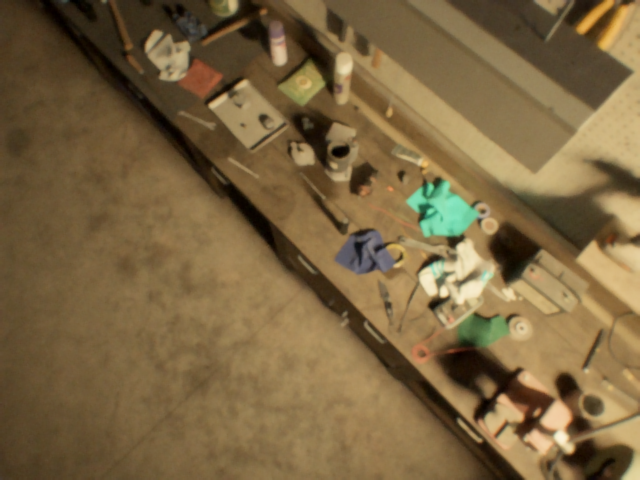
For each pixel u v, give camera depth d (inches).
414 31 24.68
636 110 41.00
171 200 106.73
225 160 70.84
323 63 76.96
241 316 97.89
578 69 21.55
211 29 79.33
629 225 51.14
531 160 22.98
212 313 98.04
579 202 54.63
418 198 68.93
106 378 93.39
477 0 22.90
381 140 72.30
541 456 57.36
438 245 66.54
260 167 70.49
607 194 50.44
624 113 42.09
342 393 92.89
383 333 62.26
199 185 108.09
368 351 95.72
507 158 59.06
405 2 24.88
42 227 104.17
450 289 61.56
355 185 69.62
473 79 23.72
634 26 36.21
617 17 35.58
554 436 43.77
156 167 109.56
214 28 79.41
